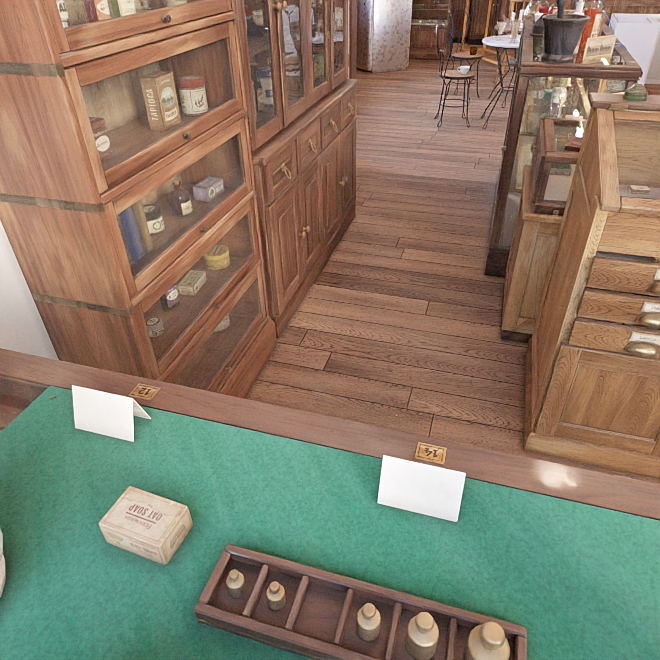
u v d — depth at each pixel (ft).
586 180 5.454
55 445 1.951
